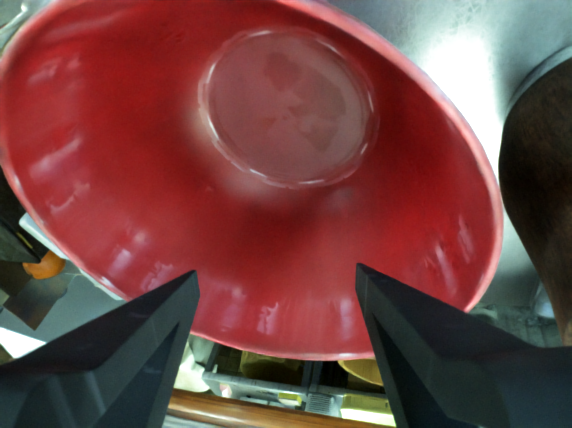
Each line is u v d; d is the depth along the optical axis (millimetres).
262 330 332
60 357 74
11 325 1380
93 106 254
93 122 263
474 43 251
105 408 72
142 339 87
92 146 273
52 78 203
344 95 294
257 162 364
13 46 155
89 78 231
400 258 288
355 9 253
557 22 231
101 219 299
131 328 85
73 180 270
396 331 89
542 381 52
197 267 349
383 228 311
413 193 280
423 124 240
